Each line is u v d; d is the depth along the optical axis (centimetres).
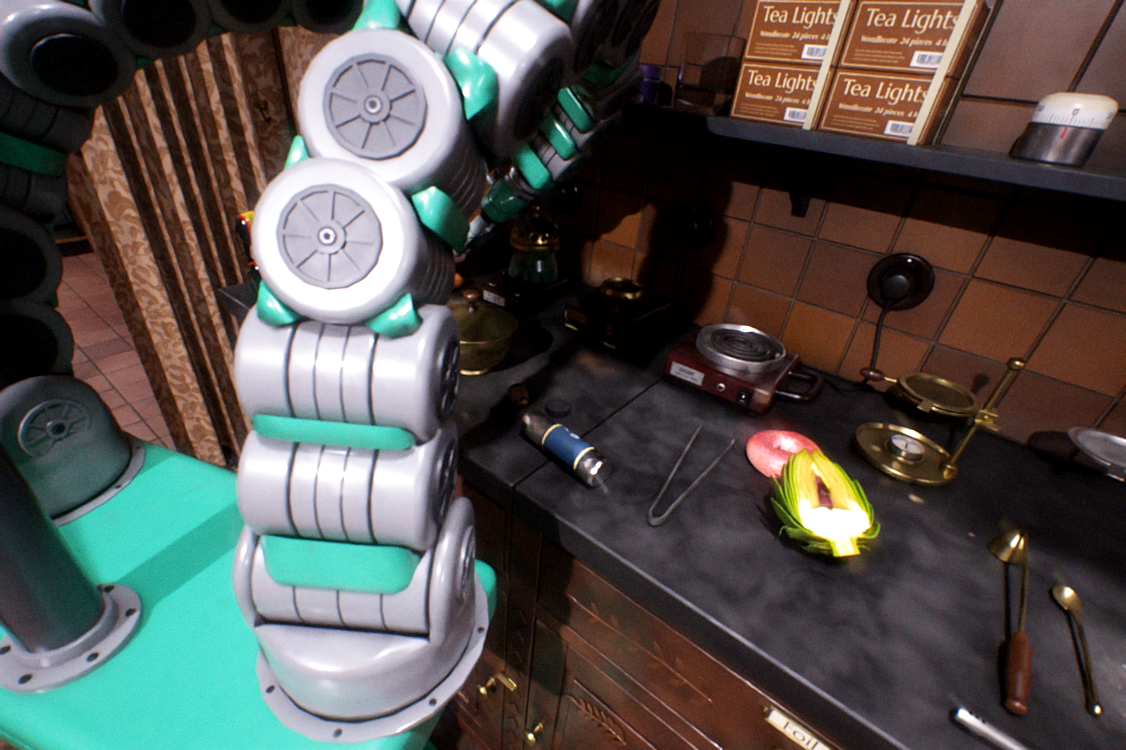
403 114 27.6
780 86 63.2
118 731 35.3
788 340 85.1
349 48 27.5
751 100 65.9
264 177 146.9
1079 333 62.5
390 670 34.7
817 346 82.6
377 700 35.8
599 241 101.1
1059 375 65.1
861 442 66.6
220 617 42.8
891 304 71.0
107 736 35.0
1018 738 37.2
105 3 38.0
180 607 43.2
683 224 84.2
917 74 54.8
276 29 142.9
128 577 45.1
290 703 37.6
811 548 48.6
